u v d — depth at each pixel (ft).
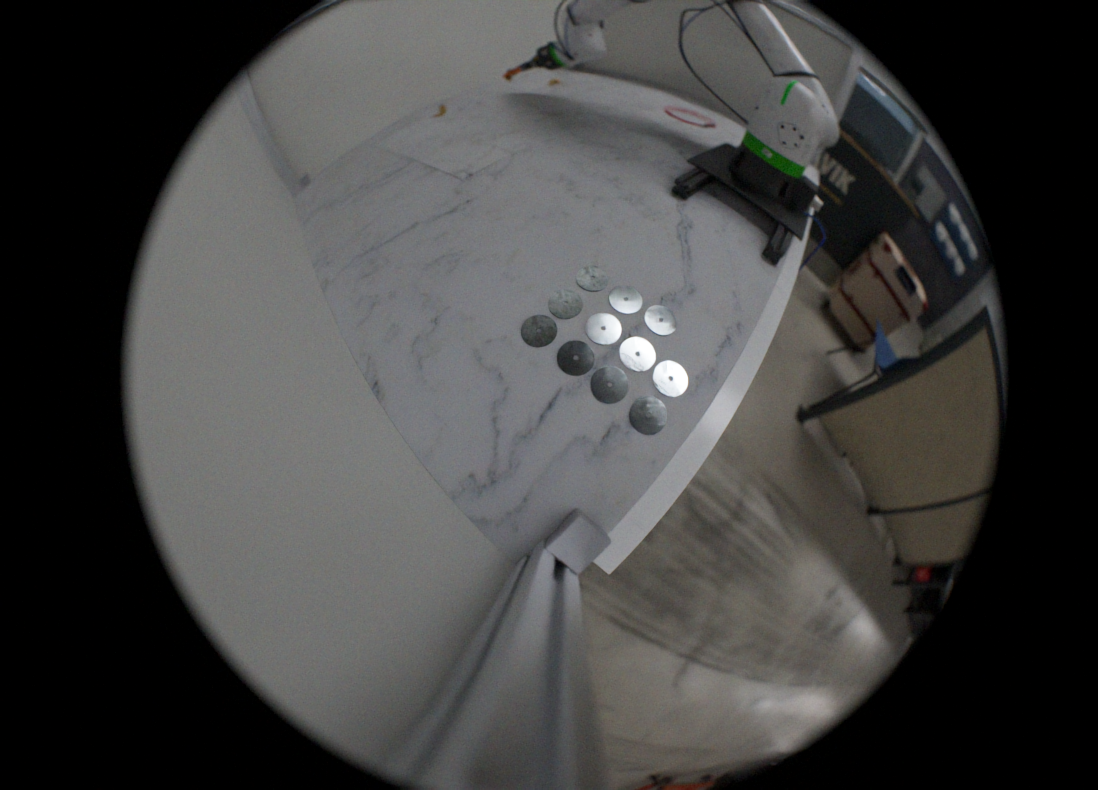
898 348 4.116
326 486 0.322
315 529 0.231
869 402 2.153
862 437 2.484
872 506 2.808
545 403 0.872
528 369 0.910
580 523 0.645
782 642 2.144
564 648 0.250
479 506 0.764
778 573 2.732
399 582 0.295
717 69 1.737
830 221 3.466
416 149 1.547
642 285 1.024
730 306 1.000
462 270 1.057
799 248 1.183
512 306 0.992
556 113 1.689
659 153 1.434
